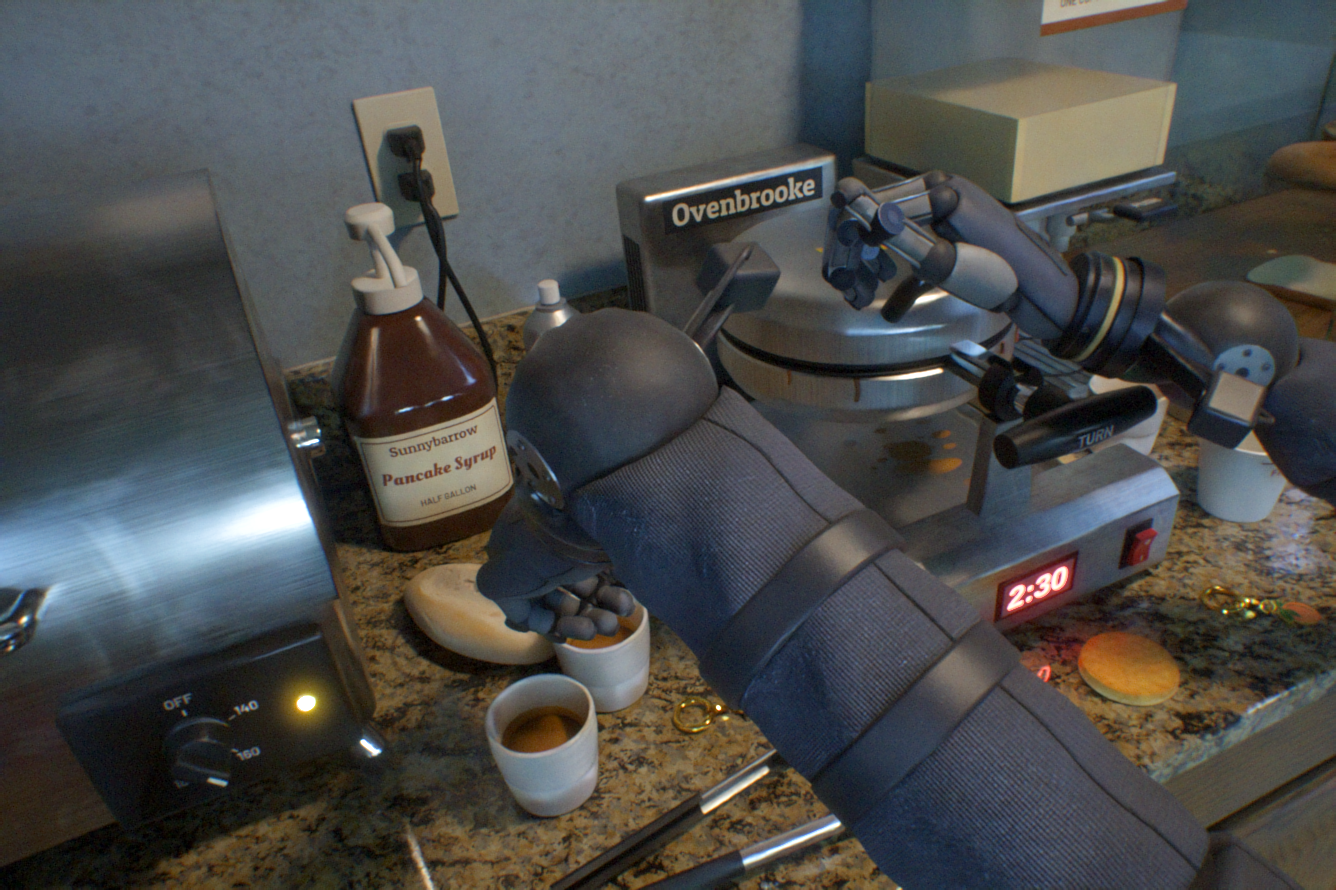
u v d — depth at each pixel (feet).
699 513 0.895
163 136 2.498
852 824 0.843
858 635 0.830
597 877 1.681
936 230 1.571
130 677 1.601
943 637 0.835
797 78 3.186
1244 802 2.288
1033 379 1.917
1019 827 0.757
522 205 2.991
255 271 2.747
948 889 0.791
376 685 2.188
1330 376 1.580
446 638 2.178
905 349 2.022
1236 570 2.250
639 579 0.937
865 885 1.654
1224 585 2.210
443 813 1.866
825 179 2.847
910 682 0.811
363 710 1.850
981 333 2.072
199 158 2.556
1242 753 2.146
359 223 2.290
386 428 2.400
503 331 3.052
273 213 2.696
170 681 1.601
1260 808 2.431
